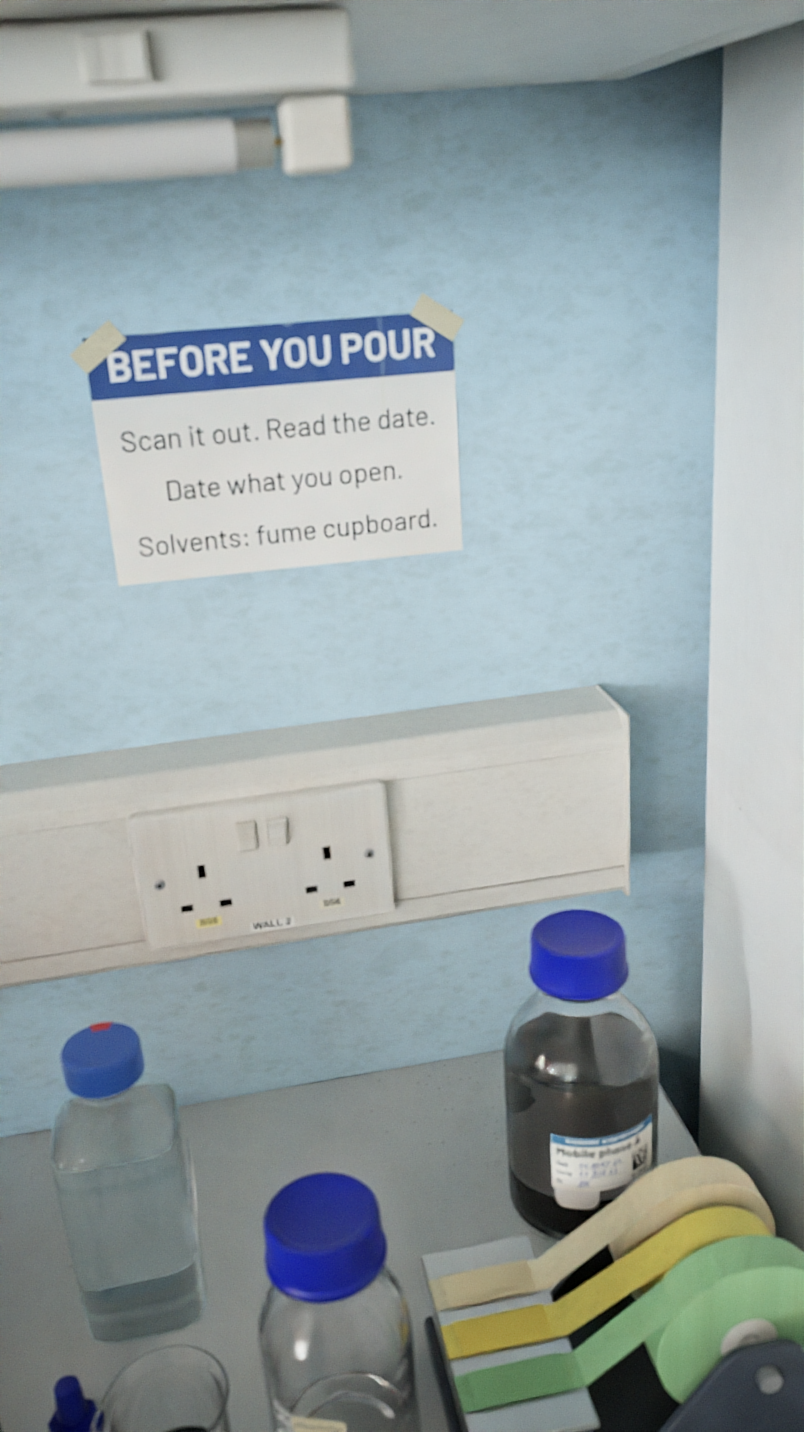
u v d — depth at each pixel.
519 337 0.698
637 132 0.671
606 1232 0.604
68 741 0.734
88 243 0.642
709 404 0.732
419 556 0.733
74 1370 0.645
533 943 0.664
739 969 0.744
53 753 0.735
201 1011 0.815
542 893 0.765
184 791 0.699
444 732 0.729
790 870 0.657
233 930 0.725
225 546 0.709
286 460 0.698
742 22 0.475
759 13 0.455
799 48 0.541
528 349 0.702
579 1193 0.678
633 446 0.733
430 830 0.736
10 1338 0.666
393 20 0.407
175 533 0.702
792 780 0.641
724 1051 0.785
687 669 0.791
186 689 0.736
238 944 0.739
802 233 0.559
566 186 0.675
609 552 0.754
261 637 0.733
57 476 0.680
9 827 0.687
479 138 0.658
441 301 0.684
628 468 0.737
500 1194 0.739
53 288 0.646
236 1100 0.836
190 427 0.683
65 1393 0.598
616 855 0.766
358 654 0.747
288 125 0.383
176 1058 0.824
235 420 0.686
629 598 0.767
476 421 0.711
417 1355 0.638
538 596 0.755
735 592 0.679
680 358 0.719
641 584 0.765
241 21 0.362
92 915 0.716
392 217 0.664
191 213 0.646
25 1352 0.657
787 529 0.610
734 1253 0.552
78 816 0.692
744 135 0.600
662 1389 0.594
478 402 0.707
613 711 0.742
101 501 0.689
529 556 0.745
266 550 0.714
